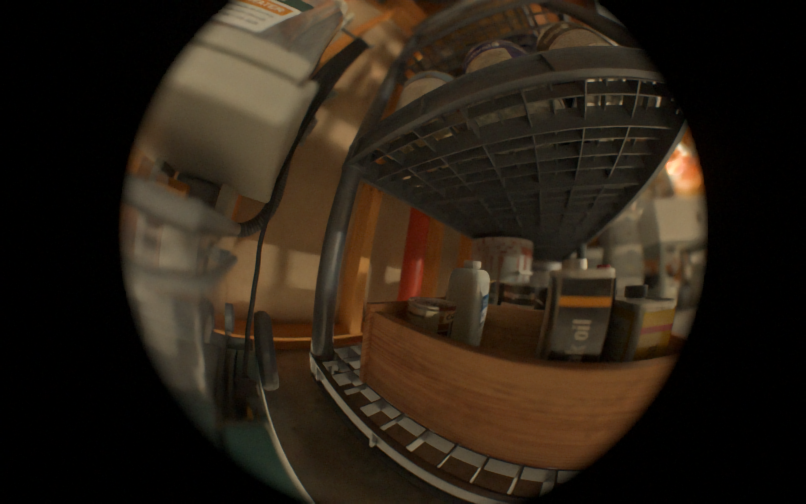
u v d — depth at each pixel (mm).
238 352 113
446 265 1032
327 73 257
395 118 237
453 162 302
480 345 341
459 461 80
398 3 572
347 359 256
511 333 305
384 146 296
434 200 477
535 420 60
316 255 462
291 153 224
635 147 96
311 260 449
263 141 71
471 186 396
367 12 498
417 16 709
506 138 195
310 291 437
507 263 603
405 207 768
